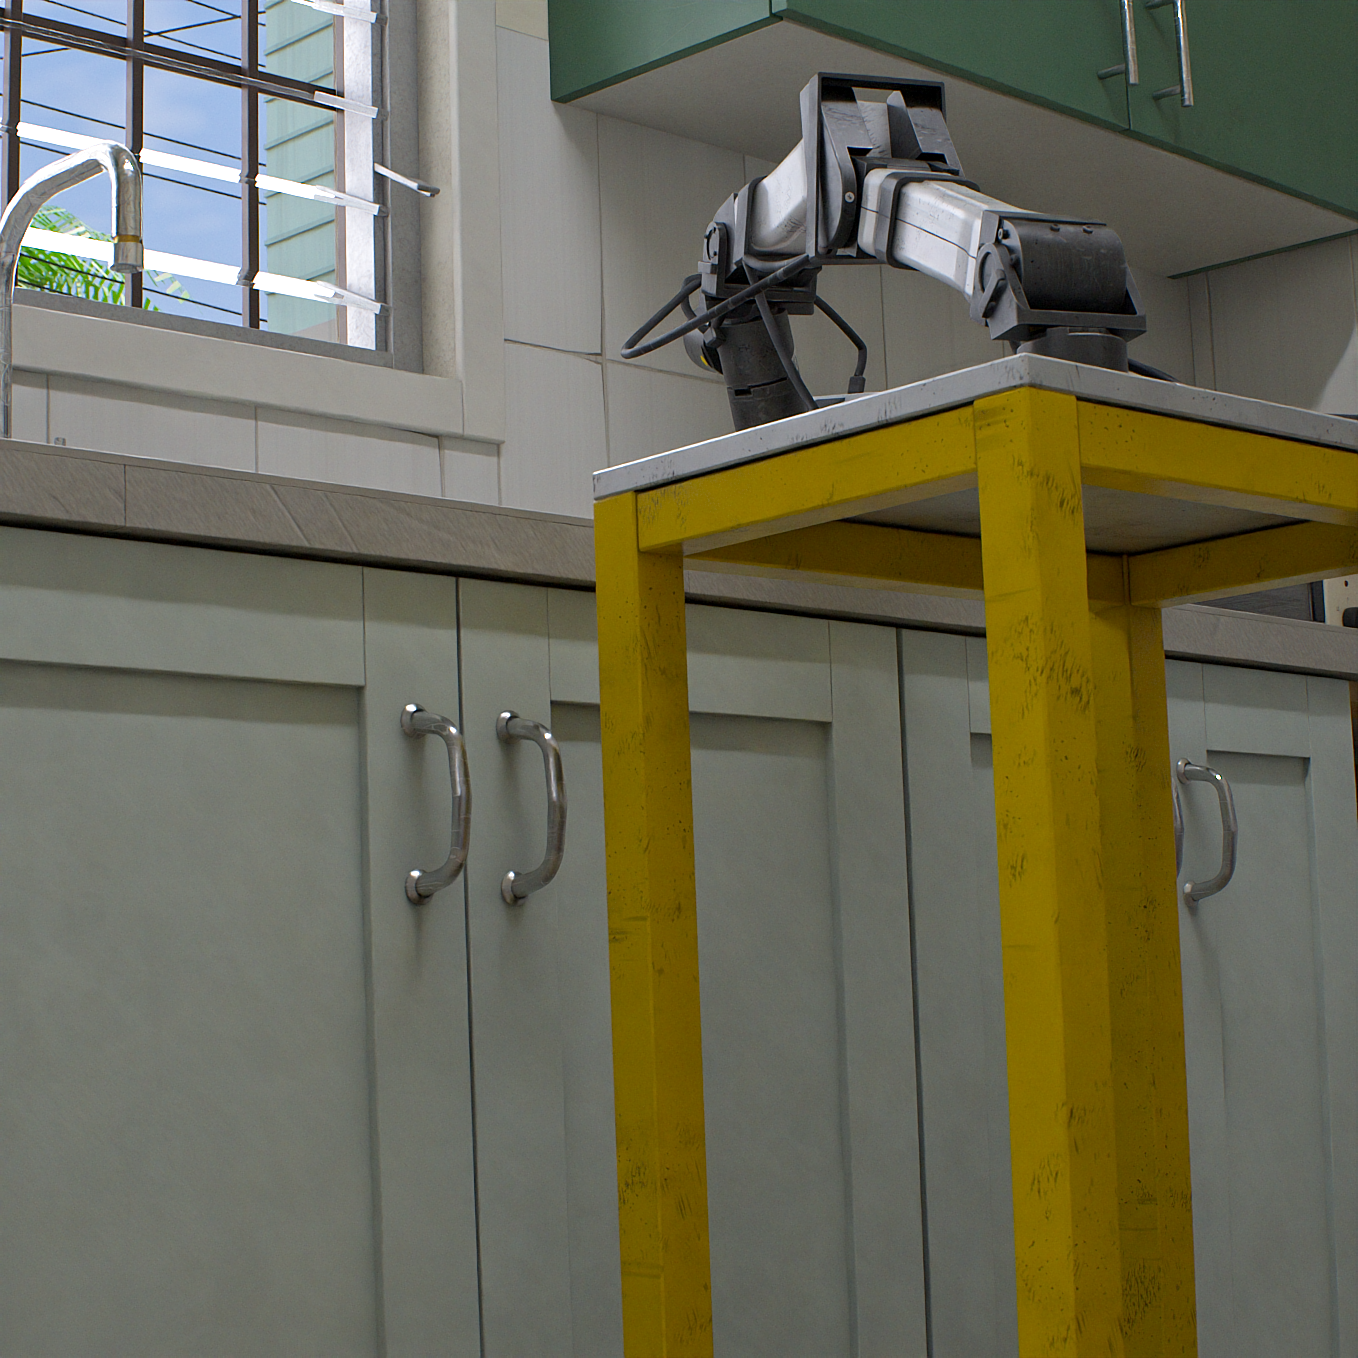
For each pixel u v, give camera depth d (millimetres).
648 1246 1442
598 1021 1666
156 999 1440
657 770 1471
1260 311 3160
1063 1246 1222
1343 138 2956
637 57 2429
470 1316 1558
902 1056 1850
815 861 1821
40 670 1412
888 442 1336
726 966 1750
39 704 1409
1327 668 2273
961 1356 1861
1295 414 1403
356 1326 1509
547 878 1595
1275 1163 2175
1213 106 2770
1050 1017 1236
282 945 1504
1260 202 2907
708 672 1757
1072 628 1267
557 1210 1614
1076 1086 1233
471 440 2395
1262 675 2221
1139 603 1741
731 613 1779
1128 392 1314
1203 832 2135
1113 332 1540
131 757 1446
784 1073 1778
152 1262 1419
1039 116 2603
